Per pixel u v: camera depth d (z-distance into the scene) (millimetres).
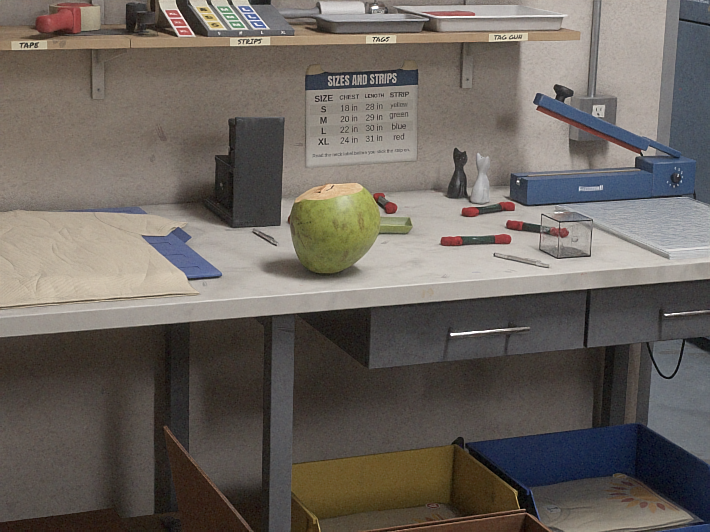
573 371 4167
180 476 1858
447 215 3607
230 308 2895
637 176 3811
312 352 3873
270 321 2983
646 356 4244
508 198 3804
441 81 3830
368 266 3143
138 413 3742
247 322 3790
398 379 3979
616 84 4012
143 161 3602
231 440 3848
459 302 3115
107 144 3562
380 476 3663
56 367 3641
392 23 3465
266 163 3416
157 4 3411
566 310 3211
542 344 3208
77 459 3712
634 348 4221
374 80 3764
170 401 3668
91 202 3580
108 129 3555
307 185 3765
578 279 3156
